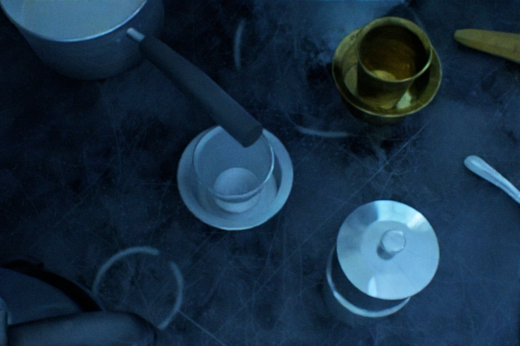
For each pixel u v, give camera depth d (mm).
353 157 557
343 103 578
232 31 609
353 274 384
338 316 488
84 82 591
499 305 506
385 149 560
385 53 563
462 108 573
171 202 545
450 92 580
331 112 574
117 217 541
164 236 534
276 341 499
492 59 592
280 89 584
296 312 508
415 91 580
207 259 525
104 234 535
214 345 499
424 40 519
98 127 573
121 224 538
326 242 529
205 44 604
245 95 583
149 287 518
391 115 525
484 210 536
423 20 610
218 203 524
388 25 530
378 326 502
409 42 537
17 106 583
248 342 499
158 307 511
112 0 596
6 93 589
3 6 534
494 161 553
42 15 591
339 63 548
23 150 566
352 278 384
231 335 502
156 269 523
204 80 481
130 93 586
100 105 582
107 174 556
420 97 535
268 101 580
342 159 557
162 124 573
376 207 400
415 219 396
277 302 511
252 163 534
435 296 510
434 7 615
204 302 512
